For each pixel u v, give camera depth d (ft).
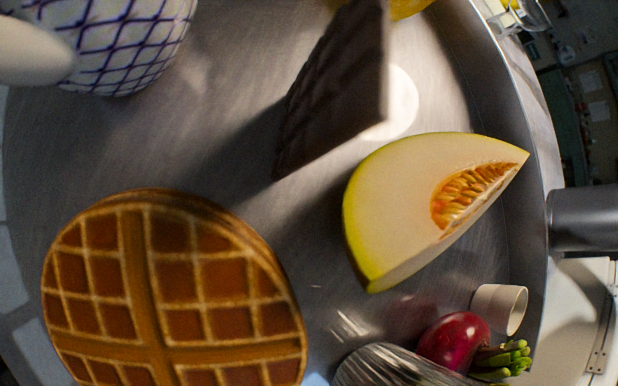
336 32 0.250
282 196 0.514
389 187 0.428
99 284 0.244
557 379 0.574
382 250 0.321
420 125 0.710
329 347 0.517
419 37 0.787
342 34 0.245
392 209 0.384
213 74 0.472
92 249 0.245
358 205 0.392
